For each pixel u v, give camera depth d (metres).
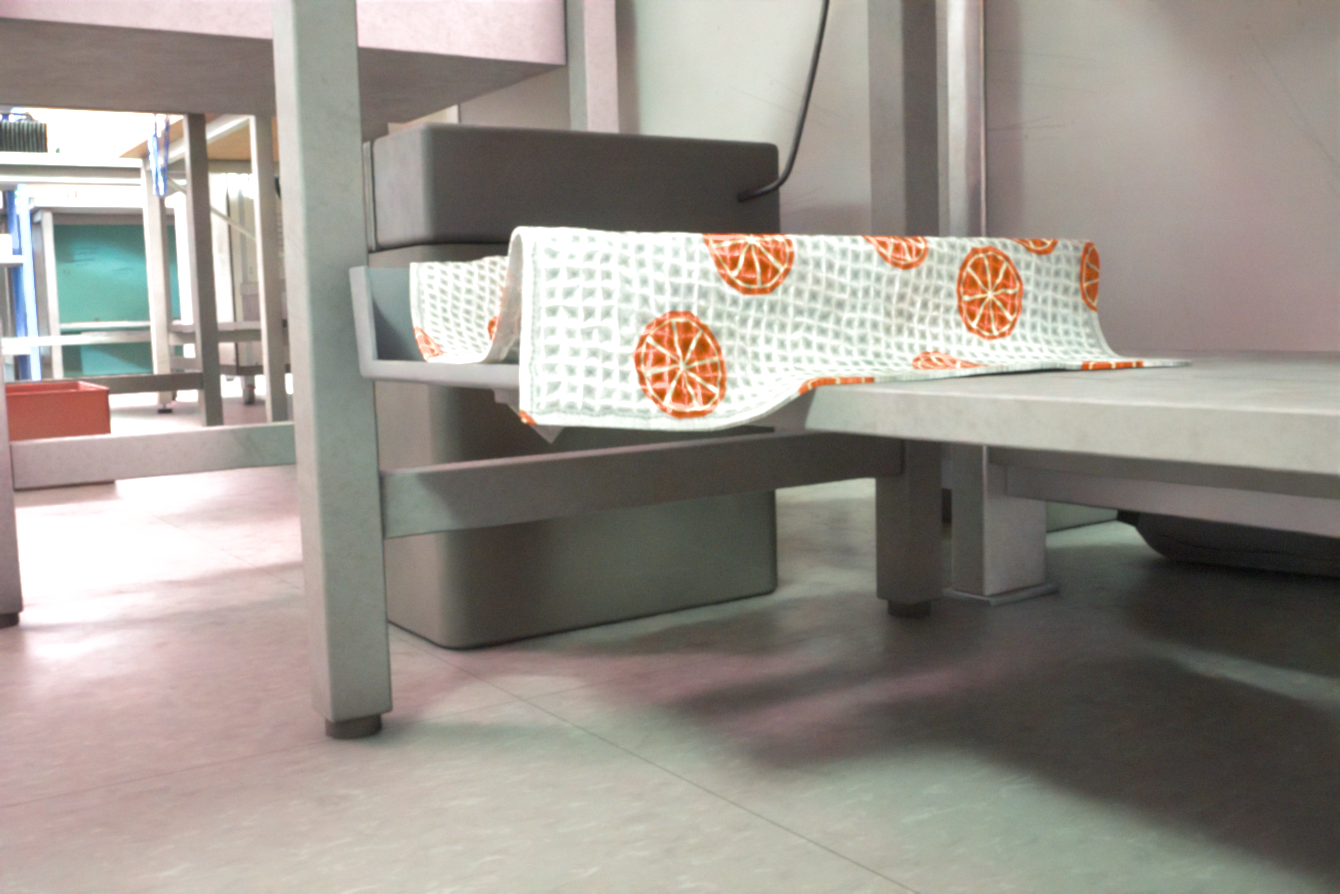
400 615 1.060
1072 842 0.603
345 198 0.758
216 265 4.302
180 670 0.955
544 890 0.570
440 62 1.377
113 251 6.210
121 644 1.039
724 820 0.644
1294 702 0.799
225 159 3.961
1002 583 1.104
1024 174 1.026
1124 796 0.657
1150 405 0.421
